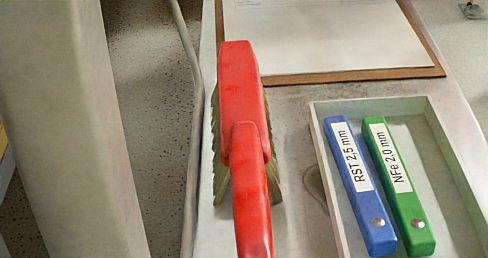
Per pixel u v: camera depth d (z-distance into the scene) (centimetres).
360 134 53.3
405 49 64.3
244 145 42.4
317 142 50.3
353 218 45.4
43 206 23.0
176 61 110.7
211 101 58.6
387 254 42.1
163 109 99.1
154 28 121.2
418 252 41.4
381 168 47.6
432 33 115.7
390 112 54.9
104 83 21.9
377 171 48.8
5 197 83.8
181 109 98.9
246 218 36.3
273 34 67.7
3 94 19.8
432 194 46.9
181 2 129.9
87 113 20.4
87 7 19.7
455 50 110.4
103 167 21.9
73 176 22.1
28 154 21.4
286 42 66.2
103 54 21.9
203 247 44.4
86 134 20.9
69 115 20.4
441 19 120.3
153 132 94.4
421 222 42.4
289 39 66.7
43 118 20.5
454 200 46.2
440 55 64.1
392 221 44.9
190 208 46.1
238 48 54.7
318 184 49.1
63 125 20.7
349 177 46.7
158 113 98.3
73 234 24.0
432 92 58.6
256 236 35.0
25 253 75.3
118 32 120.7
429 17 121.0
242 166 40.5
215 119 56.1
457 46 111.6
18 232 78.3
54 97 20.0
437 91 58.7
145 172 87.2
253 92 49.0
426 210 45.6
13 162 62.5
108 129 22.3
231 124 45.7
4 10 17.9
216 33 68.8
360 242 43.5
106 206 23.1
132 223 25.8
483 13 120.1
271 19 70.5
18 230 78.6
